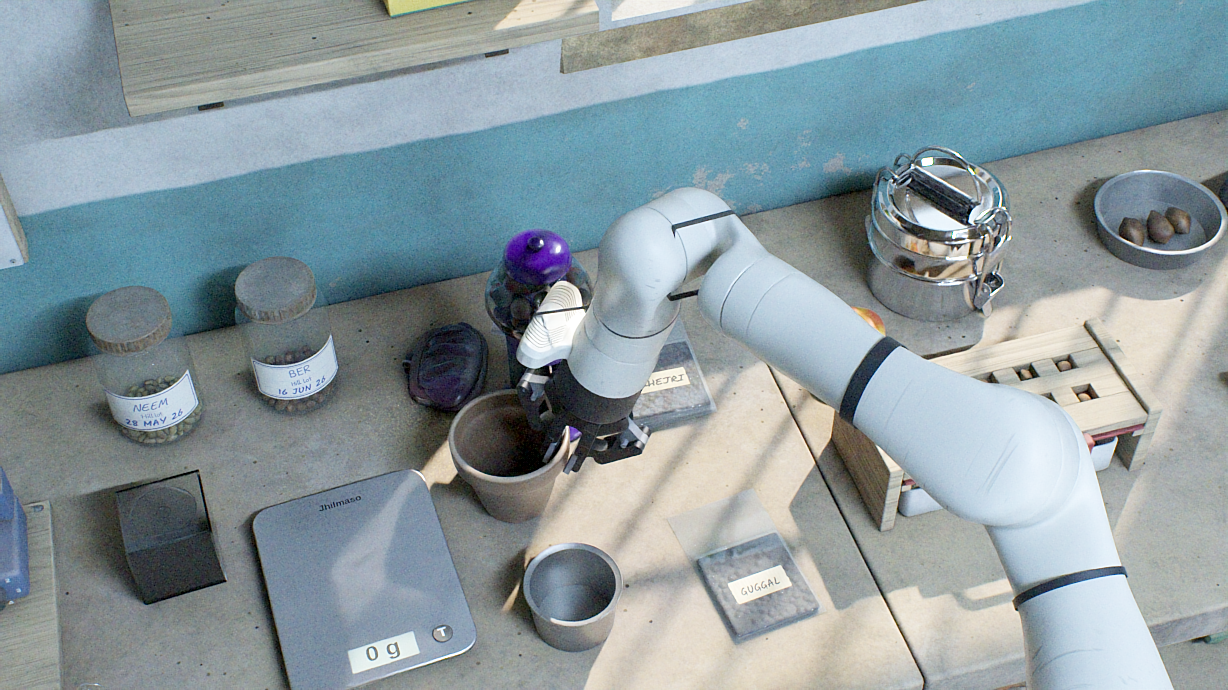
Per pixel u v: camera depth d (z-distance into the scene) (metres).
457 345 1.674
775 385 1.658
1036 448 0.999
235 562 1.522
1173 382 1.647
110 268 1.640
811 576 1.494
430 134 1.631
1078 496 1.051
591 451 1.462
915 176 1.679
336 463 1.601
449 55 1.356
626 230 1.198
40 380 1.688
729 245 1.196
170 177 1.580
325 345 1.602
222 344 1.717
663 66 1.653
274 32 1.354
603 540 1.528
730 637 1.451
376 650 1.430
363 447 1.614
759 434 1.612
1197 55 1.865
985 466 1.008
